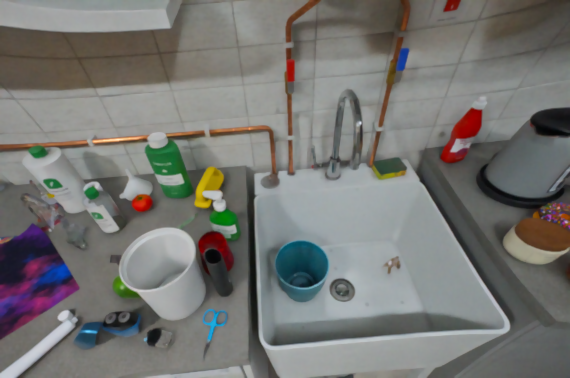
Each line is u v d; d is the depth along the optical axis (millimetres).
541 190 854
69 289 789
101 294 774
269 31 790
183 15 751
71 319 718
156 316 727
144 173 1091
